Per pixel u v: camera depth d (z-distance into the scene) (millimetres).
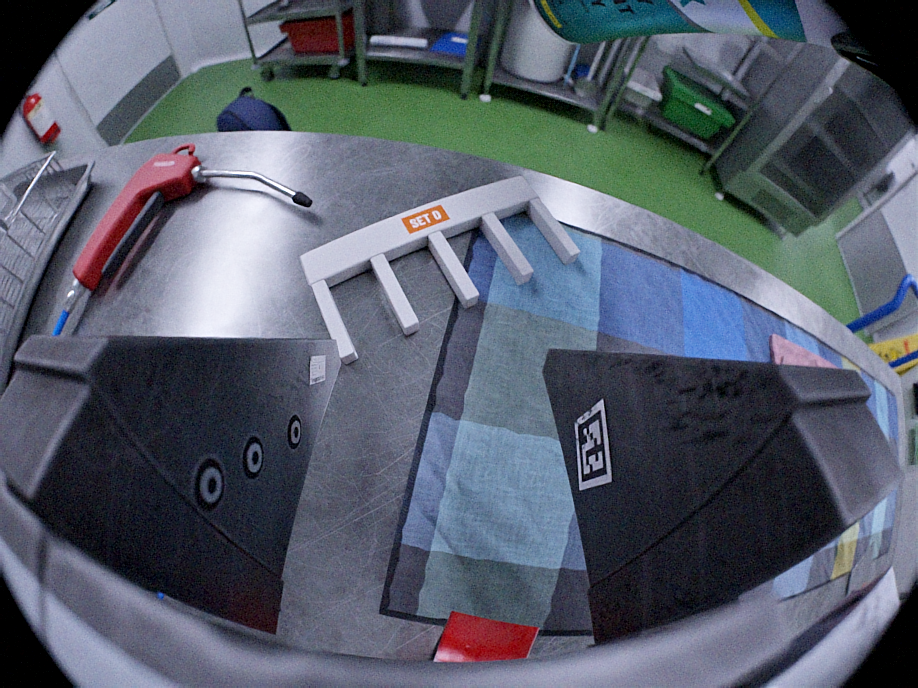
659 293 213
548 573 156
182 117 1395
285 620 134
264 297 185
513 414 179
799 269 1529
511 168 233
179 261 186
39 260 149
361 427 170
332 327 171
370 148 227
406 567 151
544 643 144
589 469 77
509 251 194
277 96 1462
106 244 166
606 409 72
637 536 52
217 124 921
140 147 219
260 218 201
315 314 185
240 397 54
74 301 155
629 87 1322
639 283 214
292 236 199
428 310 193
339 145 226
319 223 203
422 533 157
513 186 210
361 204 210
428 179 222
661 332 204
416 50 1345
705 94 1273
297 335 181
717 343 208
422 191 218
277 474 68
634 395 60
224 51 1570
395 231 191
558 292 204
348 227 204
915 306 940
